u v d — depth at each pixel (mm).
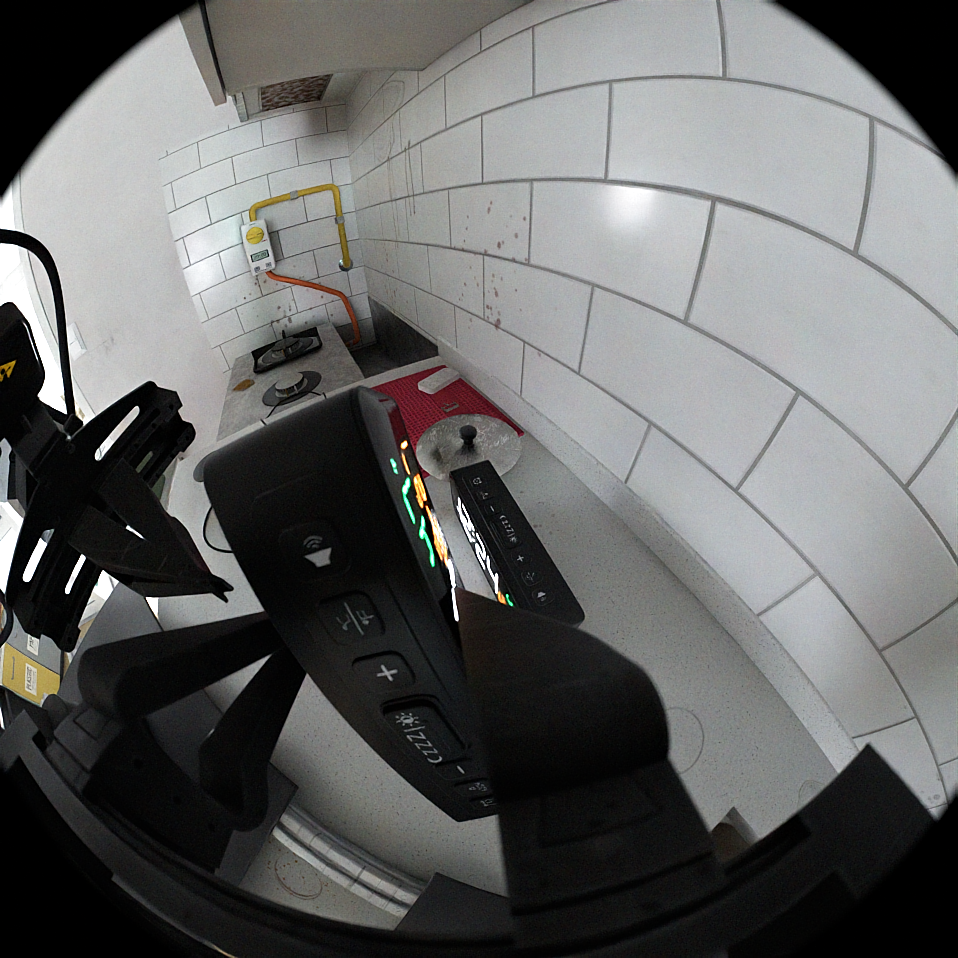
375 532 63
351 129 505
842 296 88
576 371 332
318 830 136
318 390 635
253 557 60
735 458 207
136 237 381
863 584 121
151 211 363
